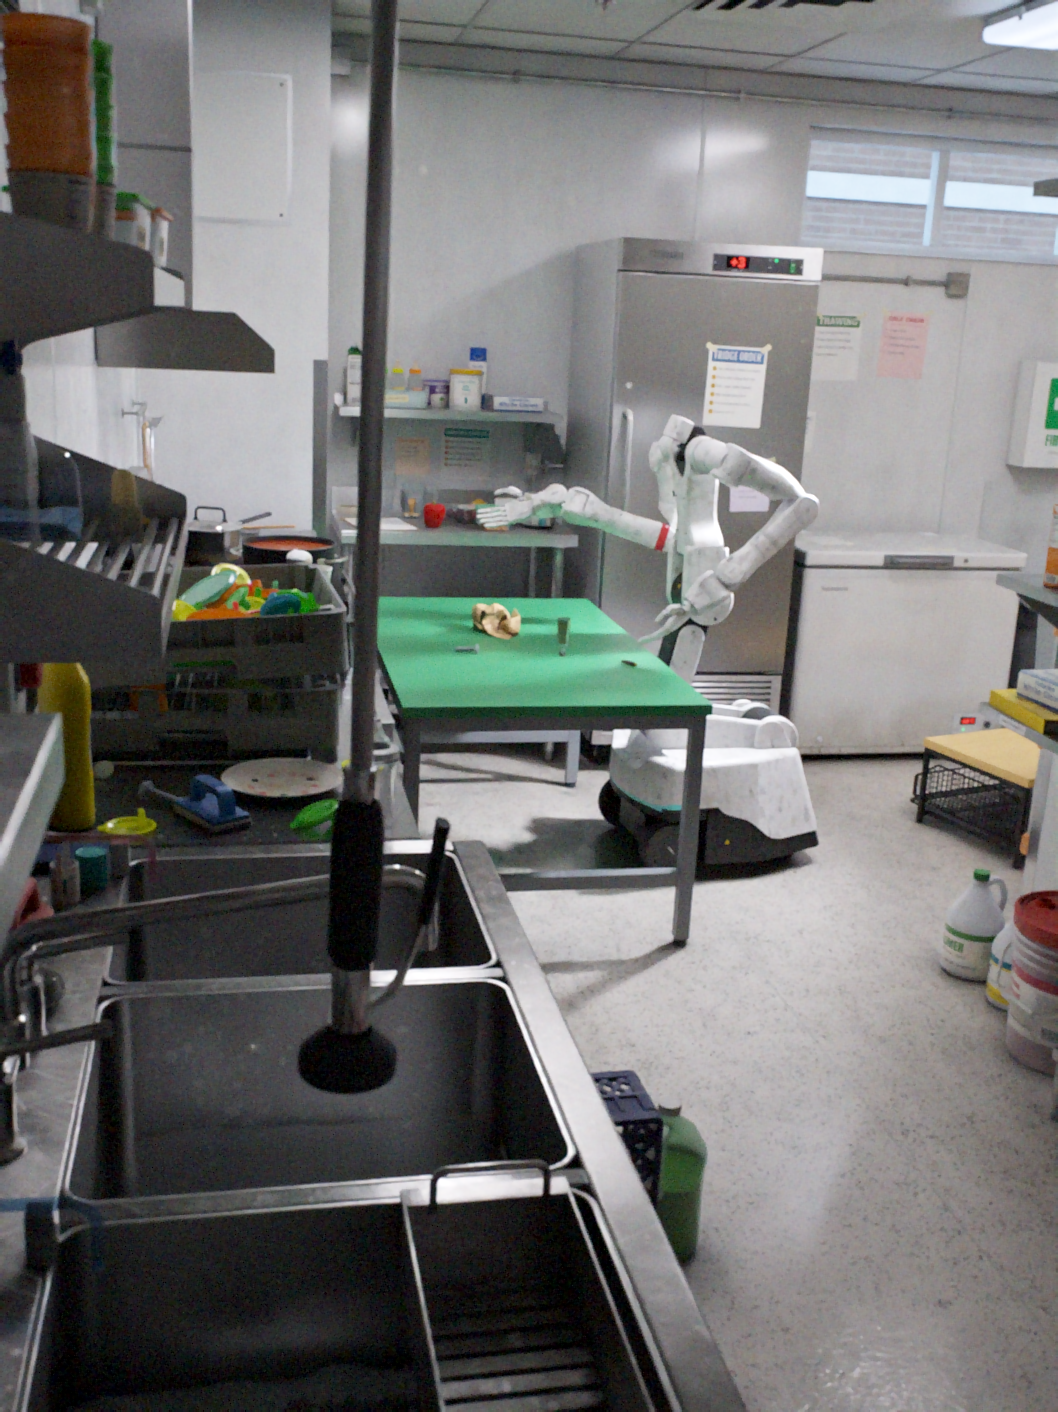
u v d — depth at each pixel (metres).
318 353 4.937
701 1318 1.109
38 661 1.201
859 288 5.878
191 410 4.902
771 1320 2.470
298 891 1.371
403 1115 1.682
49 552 1.569
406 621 4.602
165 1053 1.602
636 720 3.745
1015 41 4.412
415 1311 1.140
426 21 4.940
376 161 0.797
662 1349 1.073
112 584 1.197
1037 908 3.399
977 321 6.018
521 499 4.669
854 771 5.619
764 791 4.447
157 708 2.387
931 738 4.982
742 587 5.306
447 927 2.066
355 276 5.468
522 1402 1.120
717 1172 2.897
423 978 1.655
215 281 4.808
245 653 2.382
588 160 5.528
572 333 5.620
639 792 4.429
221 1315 1.229
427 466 5.713
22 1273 1.121
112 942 1.455
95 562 1.532
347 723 2.667
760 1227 2.725
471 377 5.409
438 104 5.365
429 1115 1.689
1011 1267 2.643
